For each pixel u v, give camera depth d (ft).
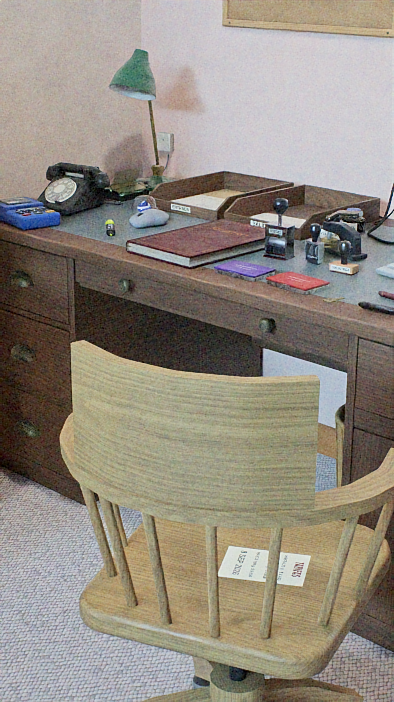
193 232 9.147
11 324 10.149
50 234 9.461
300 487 5.108
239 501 5.108
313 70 10.328
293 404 4.968
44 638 8.274
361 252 8.775
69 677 7.836
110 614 5.783
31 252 9.703
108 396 5.220
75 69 11.148
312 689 6.774
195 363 10.810
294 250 9.019
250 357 11.416
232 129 11.150
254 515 5.110
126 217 10.065
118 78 10.565
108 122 11.626
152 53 11.631
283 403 4.961
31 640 8.249
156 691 7.696
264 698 6.588
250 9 10.597
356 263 8.663
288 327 7.956
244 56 10.829
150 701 6.627
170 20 11.356
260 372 11.683
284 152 10.782
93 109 11.438
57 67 10.979
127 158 11.938
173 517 5.195
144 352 10.251
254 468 5.052
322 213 9.438
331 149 10.404
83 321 9.606
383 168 10.072
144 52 10.670
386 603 7.940
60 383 9.870
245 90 10.921
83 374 5.353
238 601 5.897
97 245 9.127
